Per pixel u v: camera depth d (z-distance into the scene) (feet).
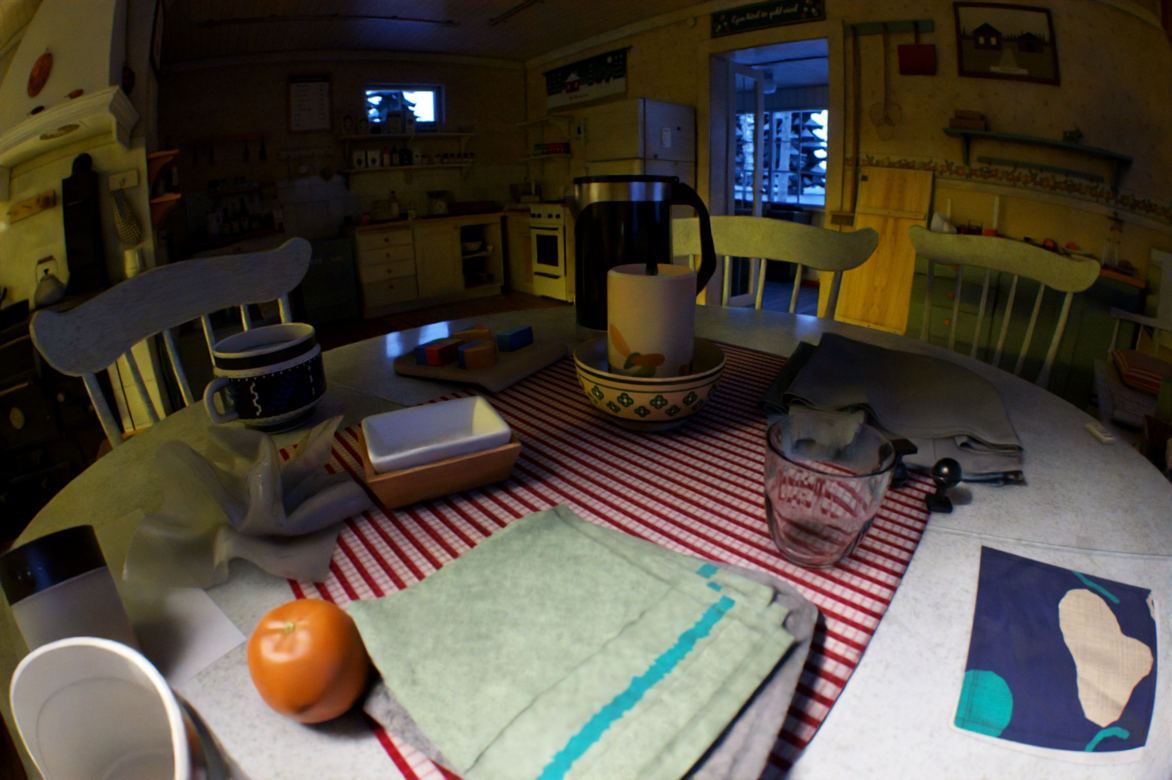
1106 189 5.384
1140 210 4.910
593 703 0.612
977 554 0.970
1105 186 5.385
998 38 6.035
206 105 10.403
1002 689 0.610
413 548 1.091
